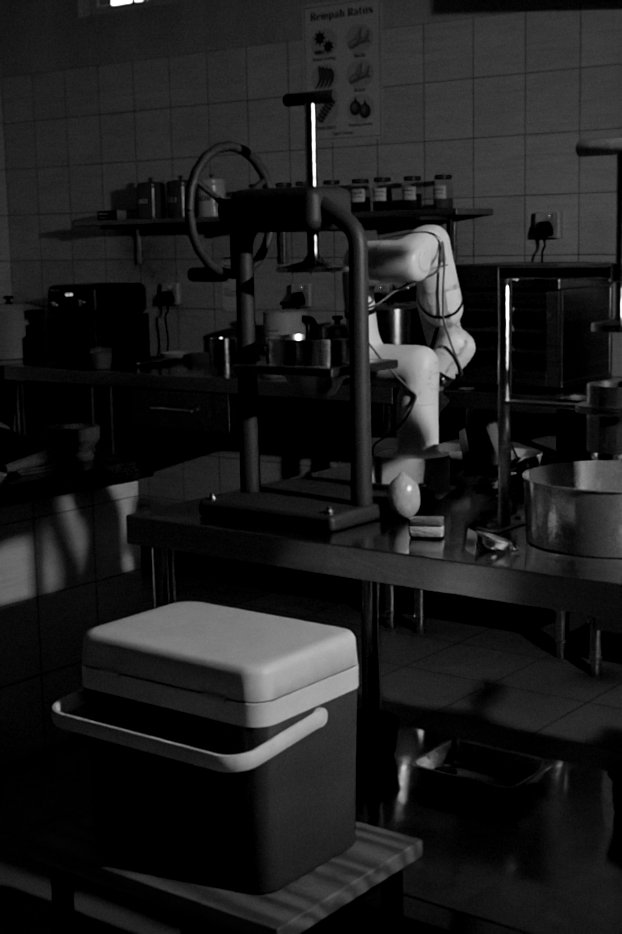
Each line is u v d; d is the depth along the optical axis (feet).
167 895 6.754
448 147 16.272
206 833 6.801
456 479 9.467
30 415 21.208
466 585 7.060
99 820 7.261
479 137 16.013
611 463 7.926
